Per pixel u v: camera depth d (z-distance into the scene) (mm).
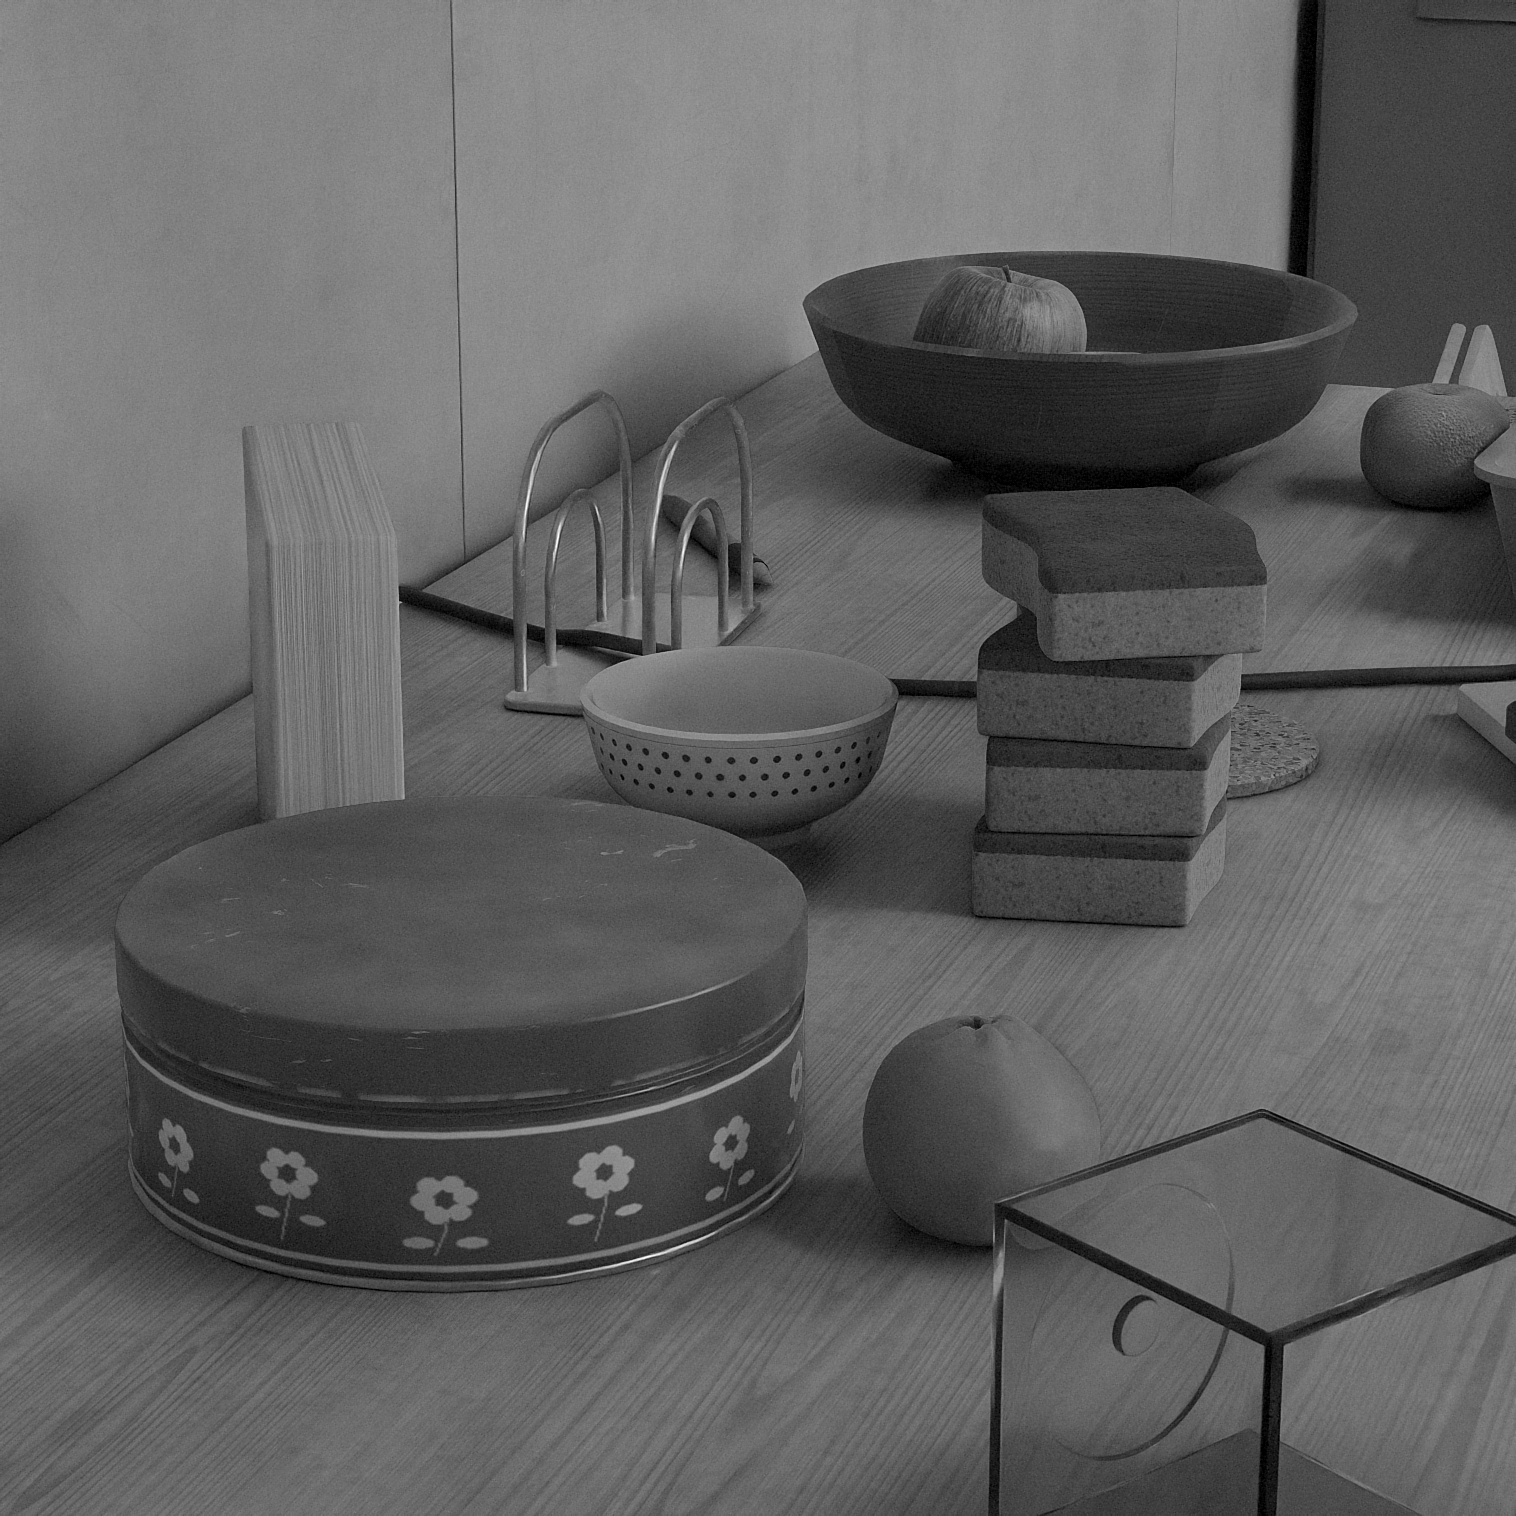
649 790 1188
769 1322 894
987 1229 919
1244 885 1179
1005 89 2269
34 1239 937
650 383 1765
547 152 1623
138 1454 833
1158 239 2667
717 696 1261
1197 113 2740
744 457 1442
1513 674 1379
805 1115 1010
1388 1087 1028
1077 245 2462
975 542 1573
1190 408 1593
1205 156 2777
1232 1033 1064
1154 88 2613
